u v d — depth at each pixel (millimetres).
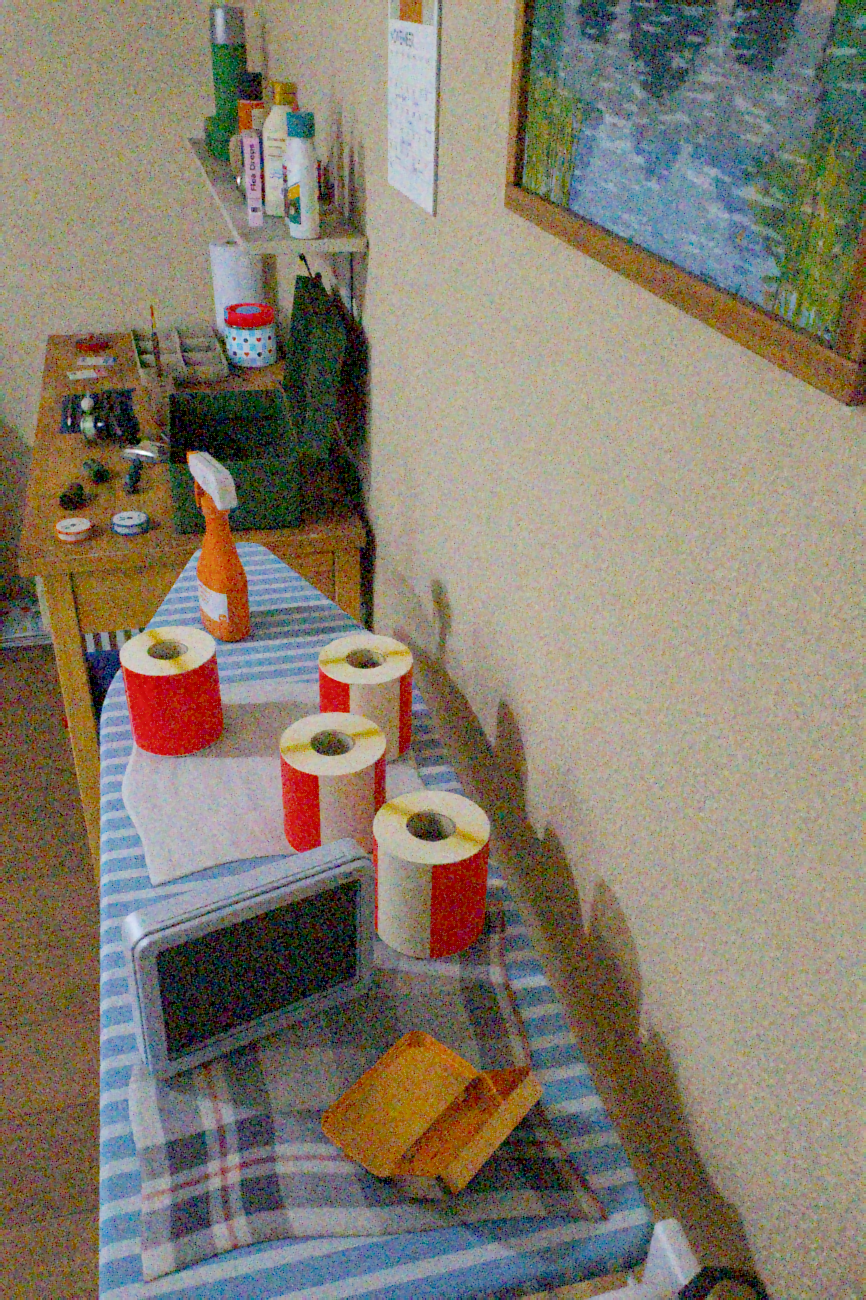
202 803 1113
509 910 996
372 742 1032
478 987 917
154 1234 734
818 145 561
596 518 918
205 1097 823
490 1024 885
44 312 2828
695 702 779
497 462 1166
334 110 1814
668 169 716
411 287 1444
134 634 2521
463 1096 818
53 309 2830
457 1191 714
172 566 1831
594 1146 797
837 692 610
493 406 1158
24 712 2764
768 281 618
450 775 1163
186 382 2498
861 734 593
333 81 1795
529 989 919
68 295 2822
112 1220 743
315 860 831
